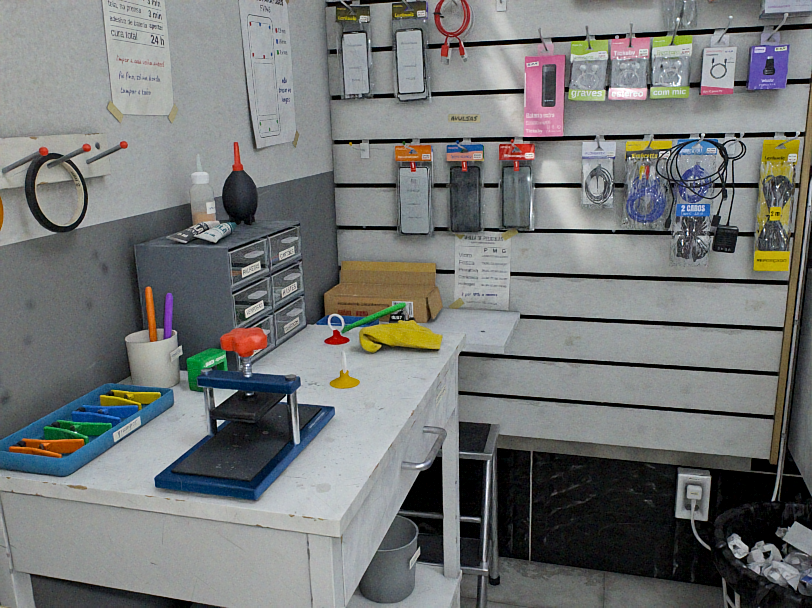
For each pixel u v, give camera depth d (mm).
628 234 1665
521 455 1954
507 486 1988
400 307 1189
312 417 857
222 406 778
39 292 904
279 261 1215
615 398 1769
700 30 1538
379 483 827
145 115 1090
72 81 942
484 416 1875
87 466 790
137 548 762
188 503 714
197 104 1223
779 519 1663
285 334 1231
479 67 1662
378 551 1214
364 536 783
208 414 813
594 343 1749
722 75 1501
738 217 1593
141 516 750
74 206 956
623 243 1673
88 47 968
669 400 1734
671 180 1528
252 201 1197
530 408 1835
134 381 1006
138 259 1053
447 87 1693
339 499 708
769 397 1670
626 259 1680
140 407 908
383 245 1833
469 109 1692
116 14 1015
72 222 913
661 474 1861
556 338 1771
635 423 1771
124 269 1059
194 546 740
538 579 1949
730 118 1548
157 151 1122
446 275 1808
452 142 1722
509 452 1961
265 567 722
